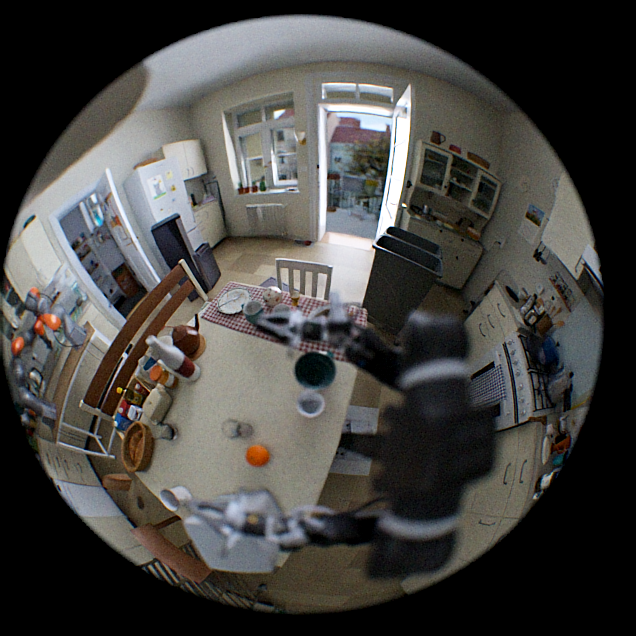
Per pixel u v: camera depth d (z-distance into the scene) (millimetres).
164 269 2129
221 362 648
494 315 790
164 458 360
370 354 348
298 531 123
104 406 468
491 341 784
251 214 2498
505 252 923
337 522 145
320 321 384
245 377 608
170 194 1373
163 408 481
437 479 64
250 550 97
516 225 644
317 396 478
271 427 490
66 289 642
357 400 1199
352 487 757
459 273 1703
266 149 1844
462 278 1726
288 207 2409
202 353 671
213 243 2725
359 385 1277
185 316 1818
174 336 578
